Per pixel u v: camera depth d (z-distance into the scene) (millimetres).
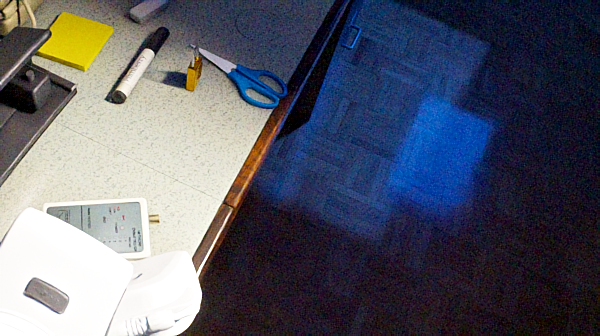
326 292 1395
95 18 715
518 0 2285
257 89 695
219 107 674
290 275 1402
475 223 1597
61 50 664
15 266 247
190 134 645
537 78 2019
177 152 629
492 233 1590
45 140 602
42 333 241
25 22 690
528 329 1441
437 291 1455
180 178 611
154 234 570
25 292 245
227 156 639
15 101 603
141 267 355
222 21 754
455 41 2025
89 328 252
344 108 1732
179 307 307
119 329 293
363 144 1671
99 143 615
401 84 1840
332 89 1765
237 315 1319
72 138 611
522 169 1750
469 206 1626
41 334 240
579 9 2382
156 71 685
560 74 2068
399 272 1464
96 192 582
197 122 656
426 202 1603
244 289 1358
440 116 1798
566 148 1849
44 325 246
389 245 1503
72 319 250
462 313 1433
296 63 737
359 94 1777
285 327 1326
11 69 534
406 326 1384
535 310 1477
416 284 1454
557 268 1568
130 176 600
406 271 1470
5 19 642
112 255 266
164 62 696
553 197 1714
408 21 2029
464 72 1940
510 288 1501
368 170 1623
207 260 569
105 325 255
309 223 1492
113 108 643
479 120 1826
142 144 625
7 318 236
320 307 1371
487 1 2222
